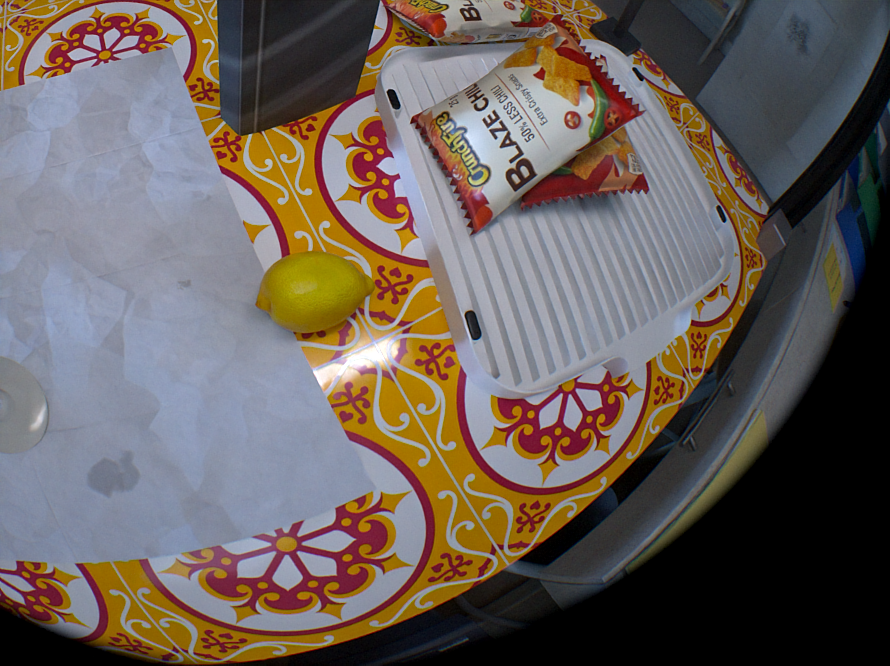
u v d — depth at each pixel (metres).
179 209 0.331
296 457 0.212
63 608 0.091
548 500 0.171
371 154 0.378
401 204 0.346
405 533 0.170
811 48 0.905
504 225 0.317
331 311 0.247
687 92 1.580
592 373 0.239
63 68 0.421
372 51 0.465
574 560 0.160
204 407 0.232
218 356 0.257
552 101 0.295
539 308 0.276
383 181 0.360
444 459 0.208
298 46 0.331
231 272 0.300
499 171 0.303
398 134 0.366
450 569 0.143
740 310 0.245
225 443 0.216
